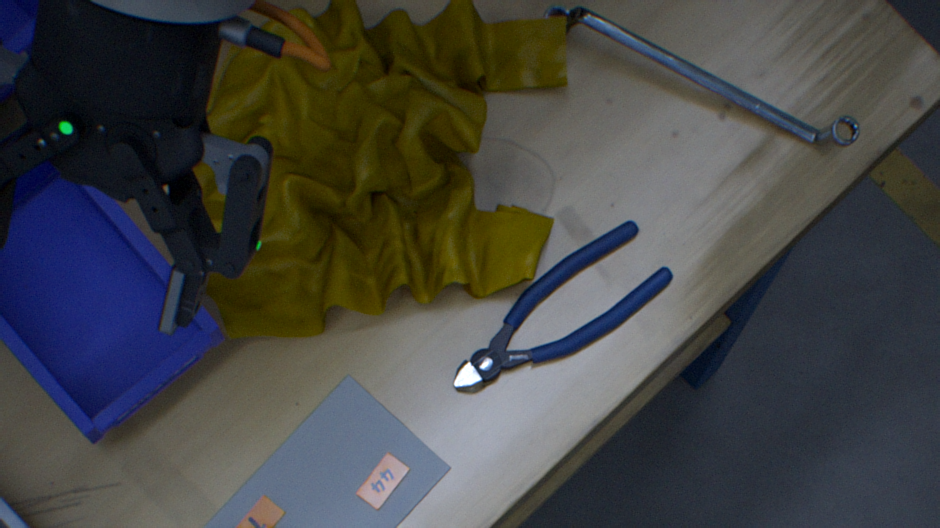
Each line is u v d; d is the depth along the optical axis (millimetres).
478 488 1153
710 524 2025
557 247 1180
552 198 1185
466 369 1153
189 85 732
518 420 1161
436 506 1150
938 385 2067
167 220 775
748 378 2053
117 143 753
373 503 1143
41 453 1138
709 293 1182
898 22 1220
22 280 1146
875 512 2040
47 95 755
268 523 1137
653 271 1182
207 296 1160
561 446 1161
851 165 1202
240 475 1144
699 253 1186
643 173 1192
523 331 1170
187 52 718
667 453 2034
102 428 1091
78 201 1156
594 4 1207
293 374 1156
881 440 2053
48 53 720
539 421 1162
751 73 1207
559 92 1196
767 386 2053
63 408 1078
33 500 1133
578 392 1167
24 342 1073
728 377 2052
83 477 1138
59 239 1151
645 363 1173
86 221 1154
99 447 1141
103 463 1140
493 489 1154
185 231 783
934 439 2057
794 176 1198
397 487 1148
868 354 2067
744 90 1205
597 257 1174
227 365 1154
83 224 1154
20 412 1141
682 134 1198
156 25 702
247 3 716
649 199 1189
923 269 2086
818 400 2055
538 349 1158
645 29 1207
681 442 2037
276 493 1142
